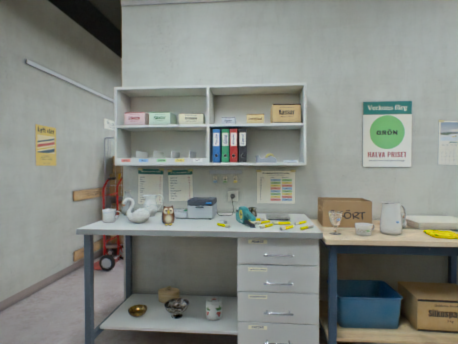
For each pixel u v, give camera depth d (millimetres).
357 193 2251
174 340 2128
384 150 2222
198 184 2348
